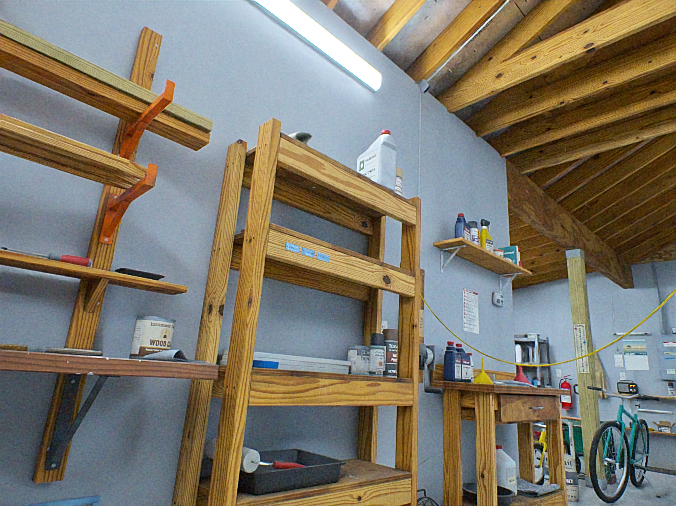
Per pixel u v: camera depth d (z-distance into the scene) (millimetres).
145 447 1308
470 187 3108
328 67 2197
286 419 1684
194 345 1467
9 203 1164
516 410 2300
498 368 2979
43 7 1299
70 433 1066
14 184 1179
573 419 4698
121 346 1305
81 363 886
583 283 4639
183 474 1323
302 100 2025
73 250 1254
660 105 2826
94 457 1211
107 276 1171
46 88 1271
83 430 1202
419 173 2567
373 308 2053
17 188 1182
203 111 1636
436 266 2623
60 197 1252
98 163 1054
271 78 1908
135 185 1151
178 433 1384
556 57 2530
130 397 1301
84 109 1336
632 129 3265
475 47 2909
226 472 1165
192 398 1399
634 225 5631
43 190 1225
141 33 1491
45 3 1305
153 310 1389
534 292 7370
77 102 1325
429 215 2657
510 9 2744
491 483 2060
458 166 3028
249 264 1346
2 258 1020
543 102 2964
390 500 1585
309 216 1940
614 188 4789
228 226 1531
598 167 4189
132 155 1381
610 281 6579
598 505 3503
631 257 6272
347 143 2209
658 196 5166
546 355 6982
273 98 1898
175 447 1371
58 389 1145
